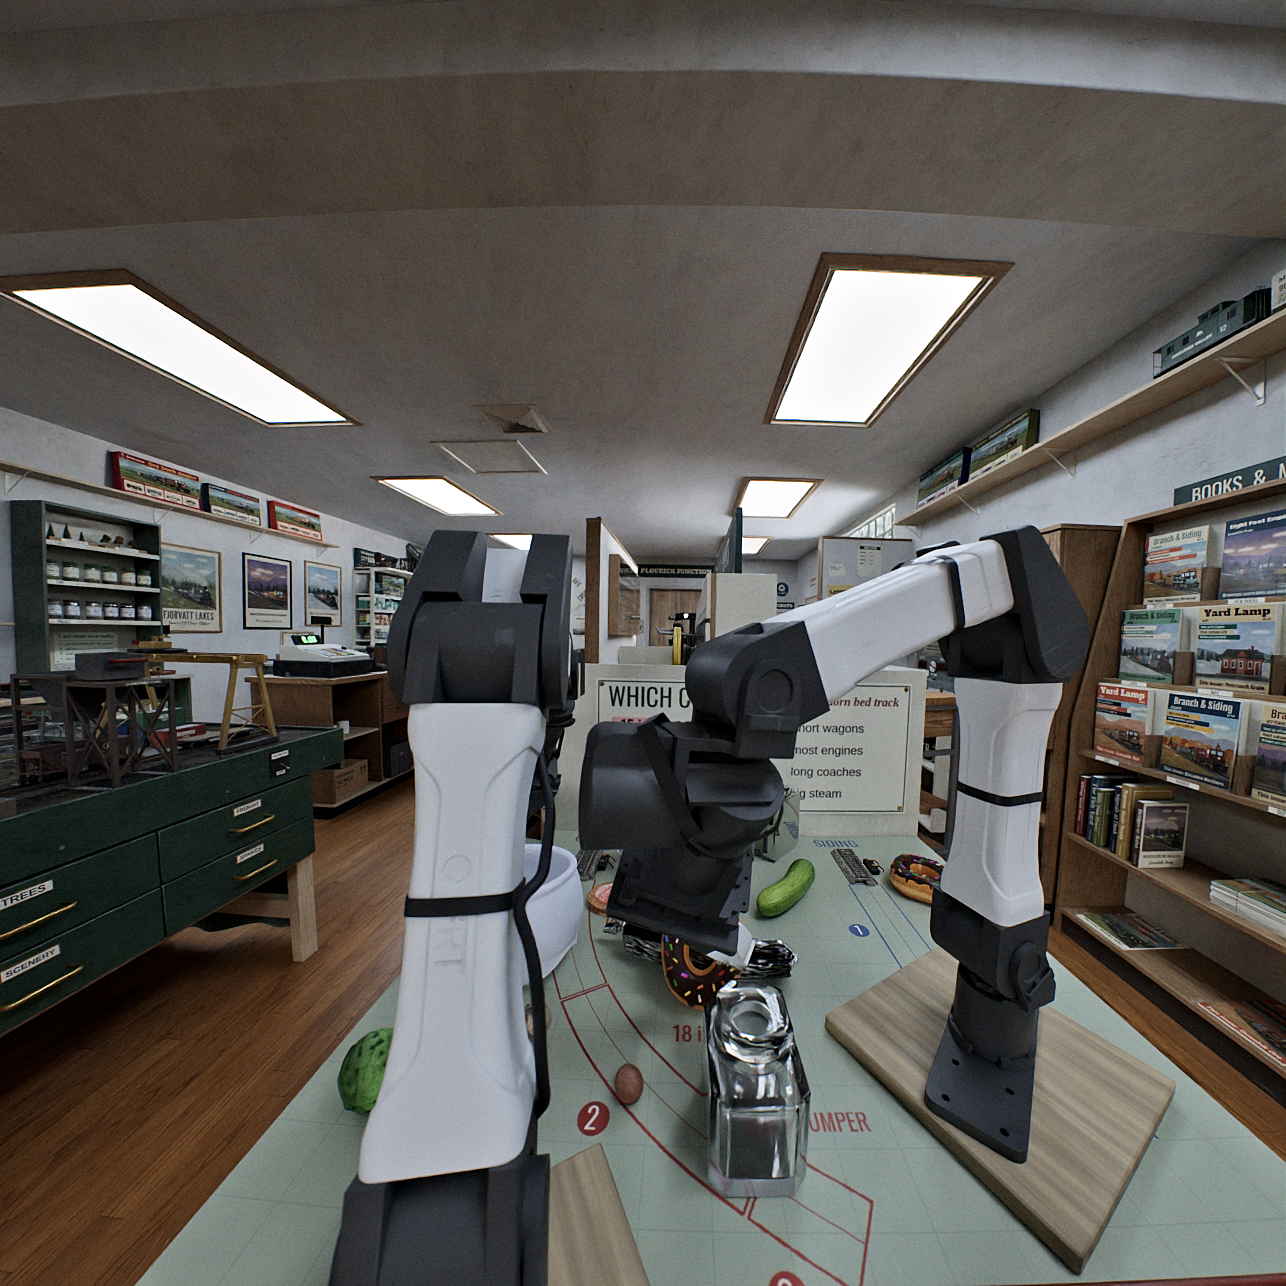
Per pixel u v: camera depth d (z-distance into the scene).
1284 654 1.220
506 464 3.622
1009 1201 0.275
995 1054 0.357
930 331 1.904
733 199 1.170
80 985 0.860
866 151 1.030
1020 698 0.327
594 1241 0.250
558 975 0.488
